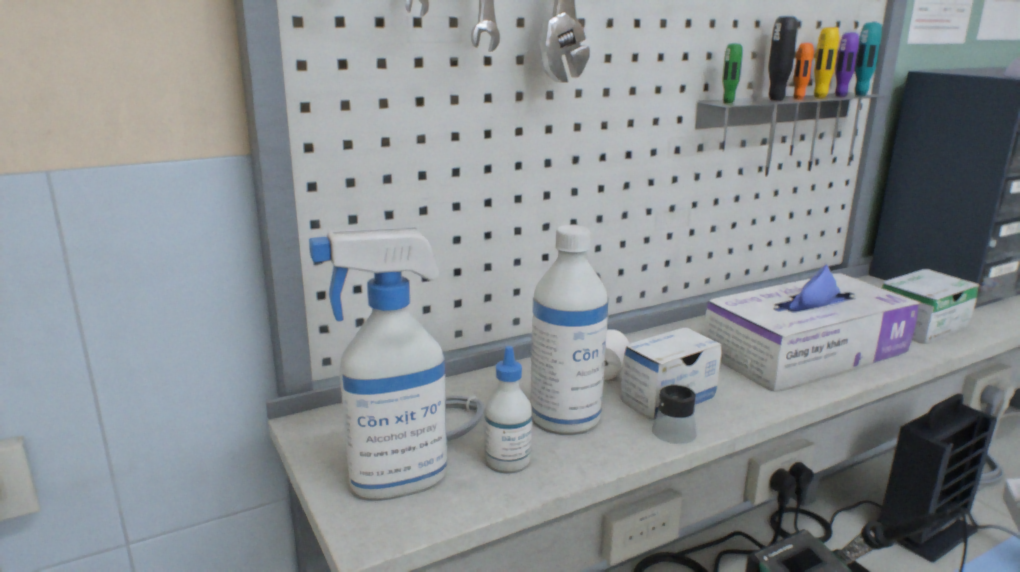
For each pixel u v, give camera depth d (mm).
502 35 753
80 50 610
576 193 905
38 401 677
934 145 1039
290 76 663
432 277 579
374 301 569
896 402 1292
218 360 749
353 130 707
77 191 640
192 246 702
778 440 1149
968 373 1392
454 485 637
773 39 901
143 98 644
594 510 986
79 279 662
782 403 777
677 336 782
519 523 606
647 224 930
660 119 888
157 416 736
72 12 599
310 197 707
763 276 1073
